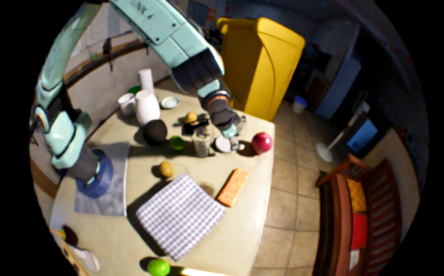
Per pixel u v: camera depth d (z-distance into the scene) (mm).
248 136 502
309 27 2793
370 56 1580
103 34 510
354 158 777
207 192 326
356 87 2945
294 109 2313
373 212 498
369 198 653
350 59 1347
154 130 344
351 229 518
